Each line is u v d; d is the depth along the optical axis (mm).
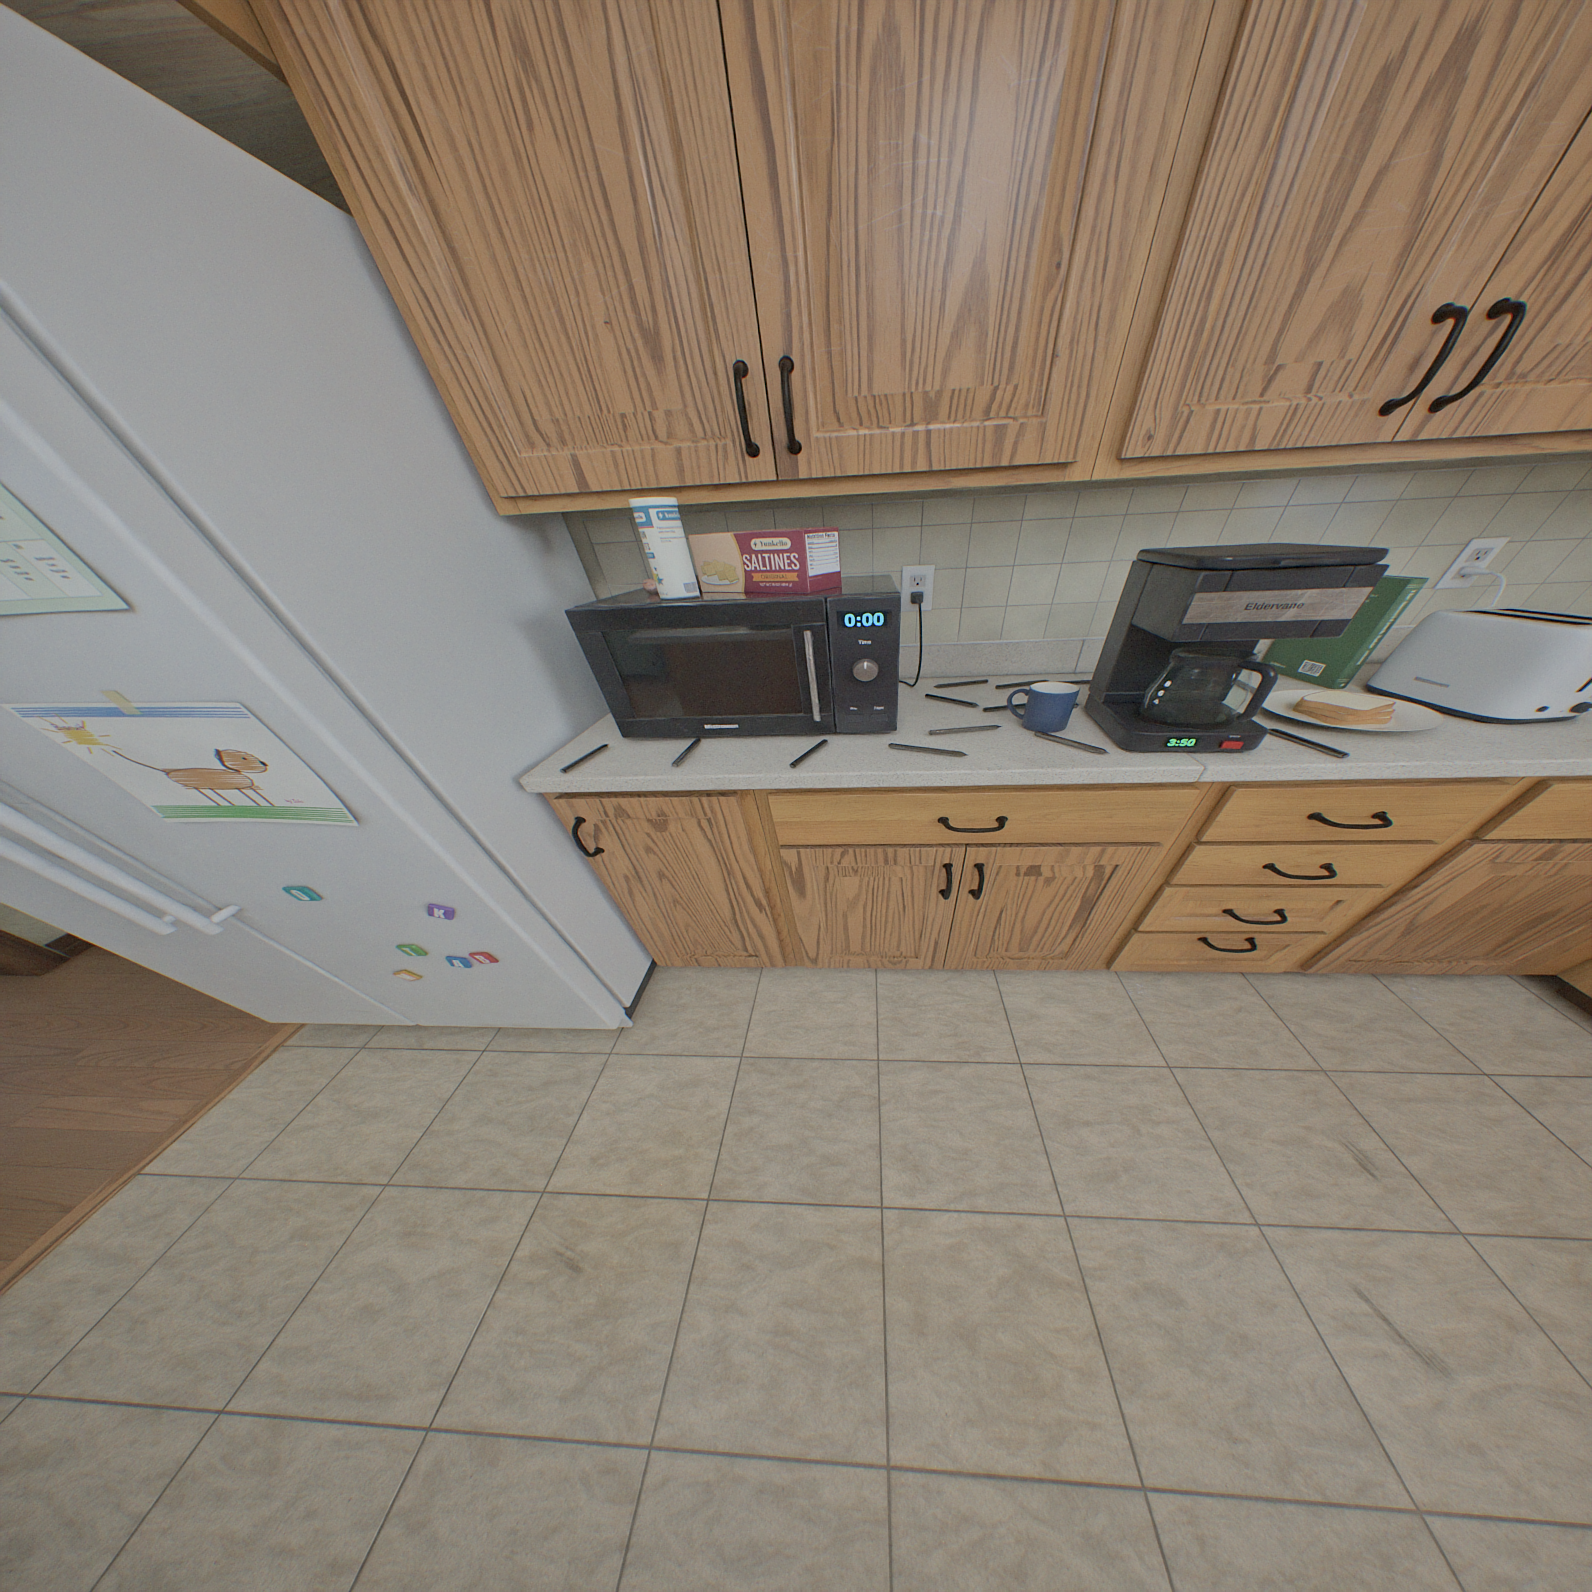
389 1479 683
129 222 419
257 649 501
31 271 369
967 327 614
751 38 477
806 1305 816
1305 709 893
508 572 855
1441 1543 604
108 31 467
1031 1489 651
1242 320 600
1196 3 464
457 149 532
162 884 803
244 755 586
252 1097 1178
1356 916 1064
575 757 905
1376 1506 628
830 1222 912
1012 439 691
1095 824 869
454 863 735
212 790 633
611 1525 643
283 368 528
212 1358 795
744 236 567
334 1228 941
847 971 1427
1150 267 583
